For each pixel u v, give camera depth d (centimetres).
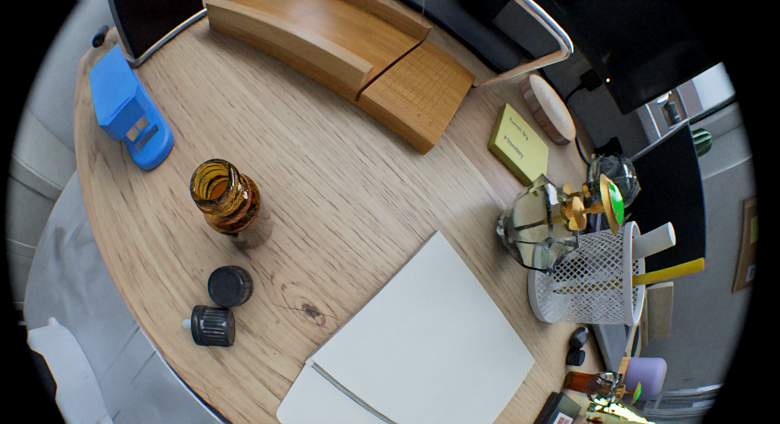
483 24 25.4
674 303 28.8
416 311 13.5
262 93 13.5
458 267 15.0
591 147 32.2
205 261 10.6
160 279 9.3
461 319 14.4
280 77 14.1
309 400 10.7
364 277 13.5
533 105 23.7
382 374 12.0
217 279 9.1
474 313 14.8
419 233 15.2
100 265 12.5
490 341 14.8
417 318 13.4
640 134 24.3
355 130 15.2
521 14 27.3
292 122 13.8
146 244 9.2
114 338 11.5
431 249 14.6
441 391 12.9
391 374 12.2
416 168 16.1
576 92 31.4
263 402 9.9
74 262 10.0
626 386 18.6
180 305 9.5
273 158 13.0
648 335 31.1
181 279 9.8
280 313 11.5
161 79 10.6
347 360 11.6
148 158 9.2
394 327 12.8
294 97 14.2
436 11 21.5
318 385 11.1
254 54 13.8
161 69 10.6
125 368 11.1
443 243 15.0
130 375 11.2
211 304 10.2
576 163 26.8
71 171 30.6
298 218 12.9
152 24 7.6
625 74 13.9
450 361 13.5
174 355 8.6
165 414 11.8
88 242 11.8
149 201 9.7
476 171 18.1
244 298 9.9
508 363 15.0
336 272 13.0
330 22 14.8
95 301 11.1
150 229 9.5
